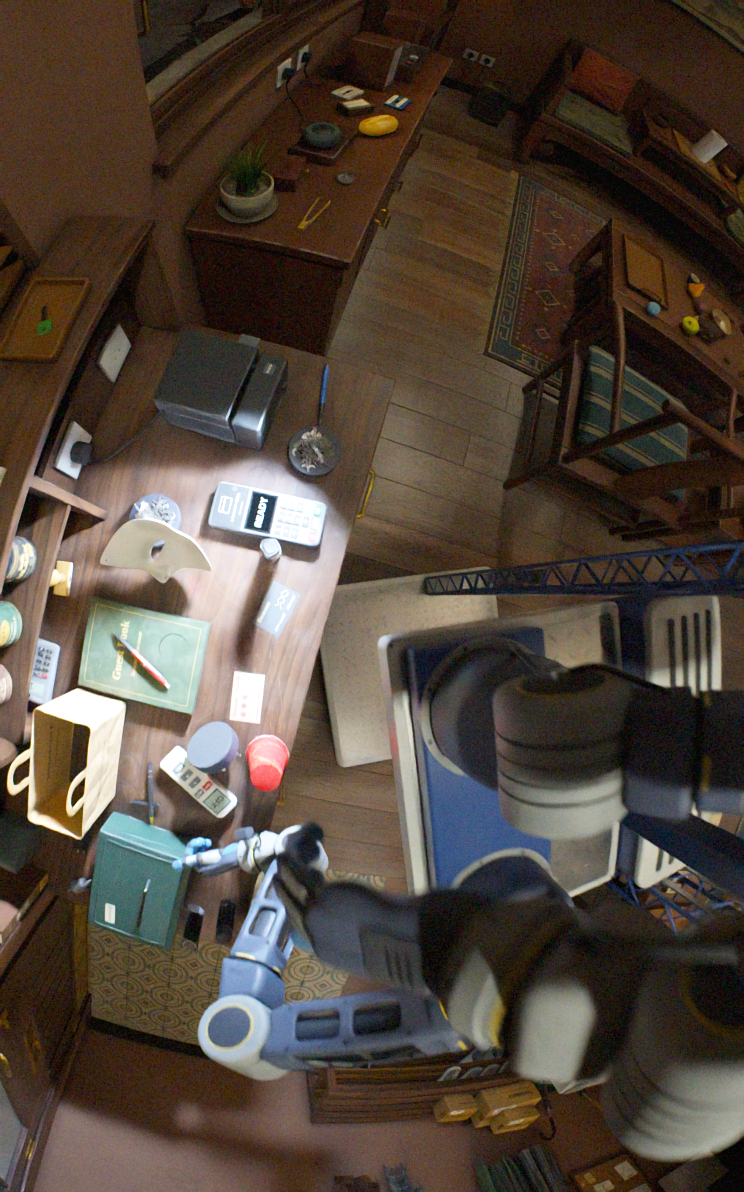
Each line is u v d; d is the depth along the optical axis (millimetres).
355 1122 1245
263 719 821
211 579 802
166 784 792
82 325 459
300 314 1152
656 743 267
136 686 761
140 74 324
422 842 526
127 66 286
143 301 669
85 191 436
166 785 792
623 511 1845
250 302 1128
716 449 1325
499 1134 1170
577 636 555
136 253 474
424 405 1685
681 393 1915
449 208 1694
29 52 132
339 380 831
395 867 1702
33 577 603
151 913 704
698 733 253
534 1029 95
